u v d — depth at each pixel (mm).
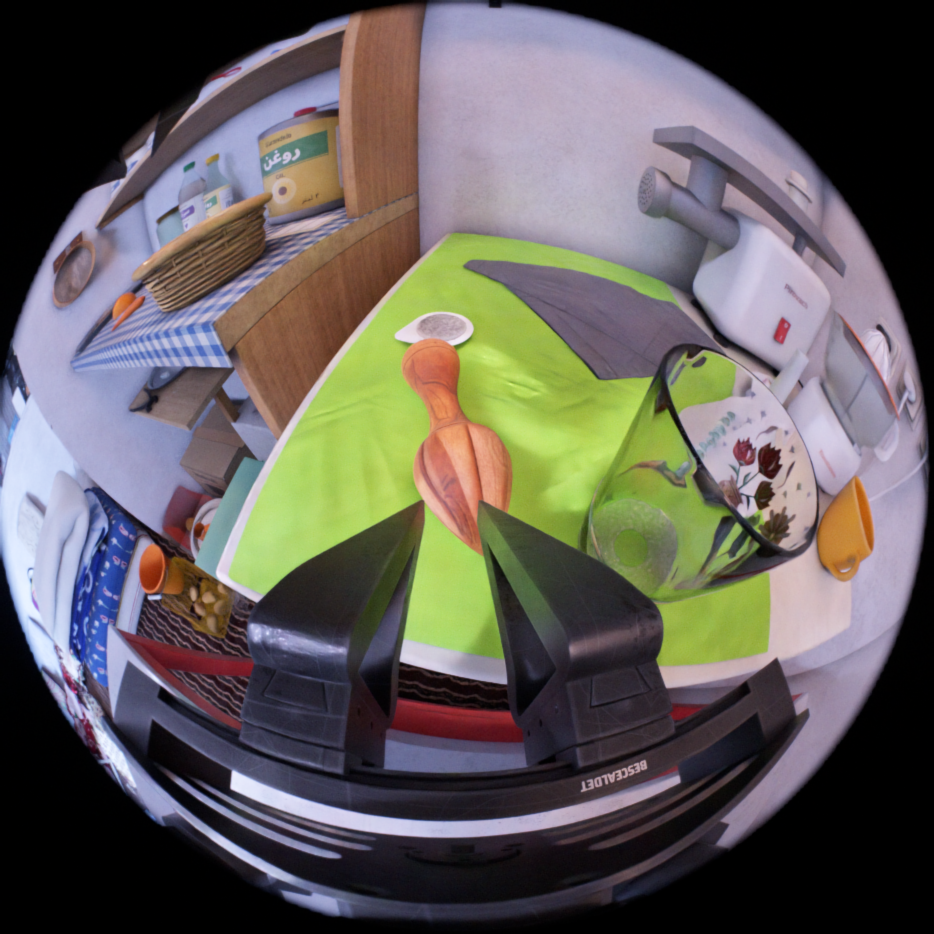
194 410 568
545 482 189
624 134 213
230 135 197
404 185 346
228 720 172
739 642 125
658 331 293
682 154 167
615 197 330
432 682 789
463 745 493
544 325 281
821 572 138
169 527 853
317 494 180
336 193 320
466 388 228
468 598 152
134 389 605
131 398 600
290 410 293
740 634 128
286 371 270
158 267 128
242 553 156
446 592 154
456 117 259
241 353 202
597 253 434
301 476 186
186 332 166
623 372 247
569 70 117
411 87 184
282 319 238
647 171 205
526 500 182
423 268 350
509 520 94
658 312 321
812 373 282
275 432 290
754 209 195
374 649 74
